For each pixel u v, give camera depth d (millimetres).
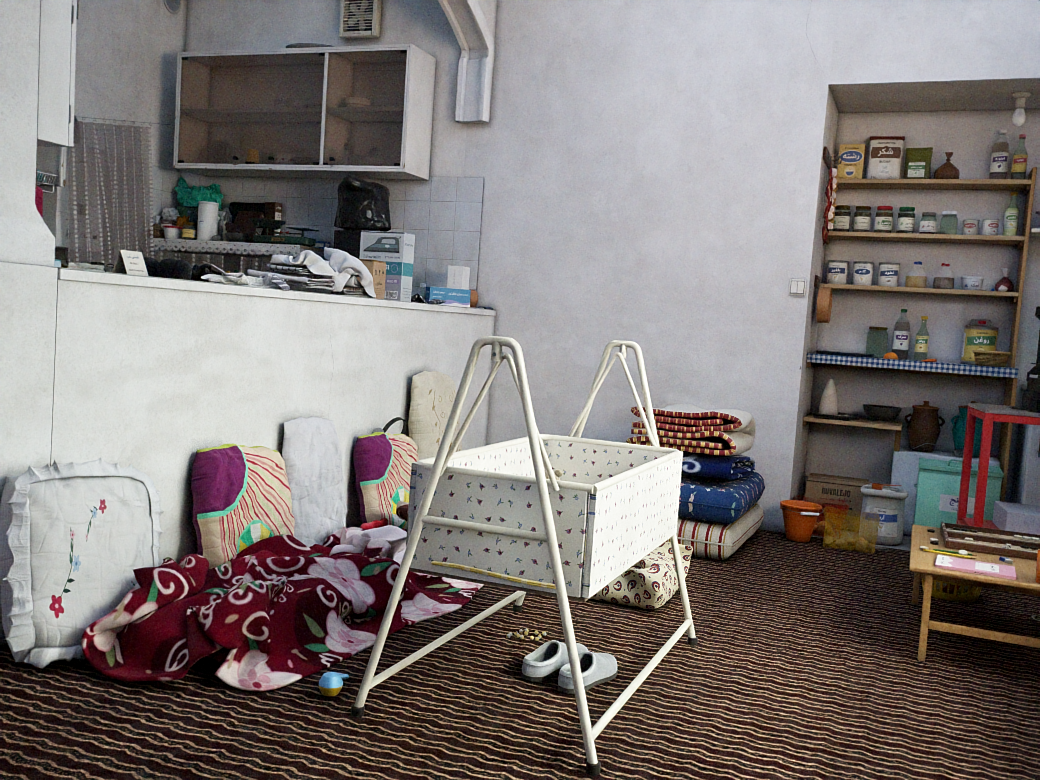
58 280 2806
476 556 2362
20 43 2667
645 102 5285
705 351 5215
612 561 2427
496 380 5664
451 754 2241
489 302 5662
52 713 2324
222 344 3478
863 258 5523
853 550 4784
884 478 5525
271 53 5788
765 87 5054
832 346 5601
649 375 5331
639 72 5292
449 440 2301
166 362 3230
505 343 2233
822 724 2578
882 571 4383
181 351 3290
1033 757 2479
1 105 2629
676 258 5254
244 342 3589
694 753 2340
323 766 2141
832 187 5080
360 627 3036
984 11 4679
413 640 2999
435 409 4758
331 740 2271
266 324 3698
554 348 5526
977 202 5305
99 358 2969
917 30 4786
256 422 3696
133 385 3105
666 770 2239
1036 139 5195
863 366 5523
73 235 5356
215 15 6284
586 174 5421
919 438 5296
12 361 2691
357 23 5905
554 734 2388
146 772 2066
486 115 5561
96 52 5732
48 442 2826
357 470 4296
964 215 5330
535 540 2304
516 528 2320
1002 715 2747
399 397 4697
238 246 5839
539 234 5535
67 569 2618
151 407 3186
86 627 2622
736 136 5116
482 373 5566
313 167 5714
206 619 2566
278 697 2497
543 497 2213
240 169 5916
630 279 5350
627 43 5310
